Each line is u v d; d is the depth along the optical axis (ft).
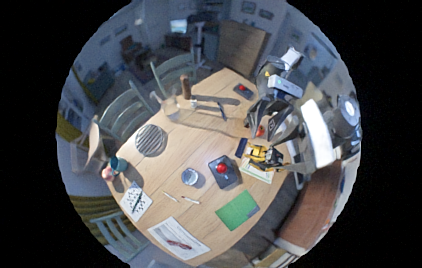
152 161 1.435
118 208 1.921
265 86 0.750
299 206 2.261
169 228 1.018
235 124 1.780
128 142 1.512
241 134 1.711
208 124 1.745
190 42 6.128
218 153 1.560
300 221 1.558
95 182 1.873
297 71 9.203
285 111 0.653
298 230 1.249
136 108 1.968
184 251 0.826
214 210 1.219
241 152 0.792
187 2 2.759
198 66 5.828
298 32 2.298
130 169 1.336
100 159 1.677
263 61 5.057
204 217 1.166
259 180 1.418
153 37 6.325
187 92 1.734
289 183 3.588
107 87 5.029
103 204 1.324
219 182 1.324
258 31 2.757
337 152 0.484
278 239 2.197
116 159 1.223
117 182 1.199
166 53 7.375
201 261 0.727
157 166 1.413
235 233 1.051
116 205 1.855
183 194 1.288
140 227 0.934
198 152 1.547
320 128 0.227
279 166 0.605
